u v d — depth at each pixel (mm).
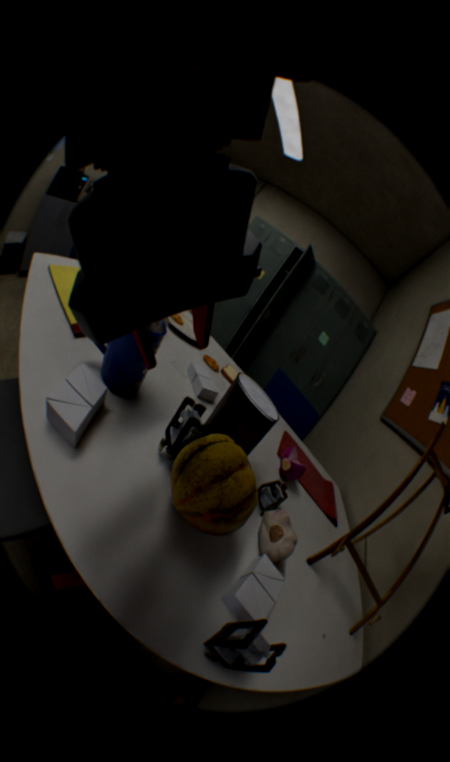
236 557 180
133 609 68
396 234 812
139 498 156
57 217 630
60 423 115
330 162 802
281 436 609
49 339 155
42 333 145
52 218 572
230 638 66
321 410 1708
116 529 114
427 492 214
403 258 937
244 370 1948
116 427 191
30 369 108
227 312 1939
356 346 1505
